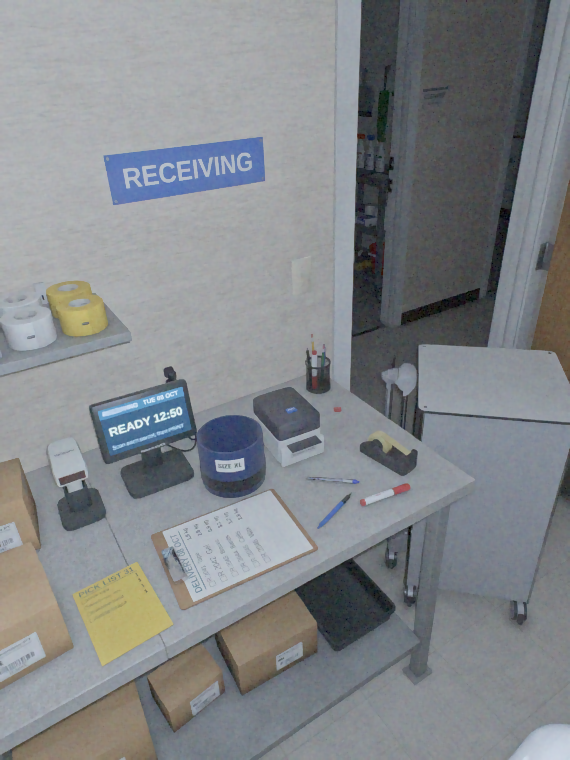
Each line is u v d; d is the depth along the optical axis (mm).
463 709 1743
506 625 1982
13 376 1370
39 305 1202
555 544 2288
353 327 4141
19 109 1148
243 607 1107
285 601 1701
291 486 1394
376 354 3760
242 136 1417
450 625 1989
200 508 1340
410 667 1843
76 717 1416
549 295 2251
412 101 3333
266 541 1235
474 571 1932
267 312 1693
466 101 3569
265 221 1555
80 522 1299
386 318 4098
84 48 1163
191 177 1388
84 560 1218
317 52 1429
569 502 2490
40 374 1403
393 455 1449
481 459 1686
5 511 1173
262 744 1491
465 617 2014
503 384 1723
